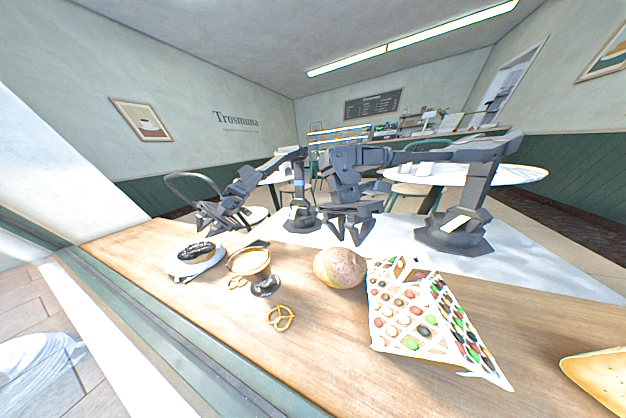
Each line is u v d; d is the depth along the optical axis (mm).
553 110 1611
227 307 323
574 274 369
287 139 4964
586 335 221
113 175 1806
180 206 2508
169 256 442
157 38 1889
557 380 186
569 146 1395
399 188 1252
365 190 271
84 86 1522
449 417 170
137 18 1606
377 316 218
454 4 1887
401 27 2179
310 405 176
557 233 1093
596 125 1257
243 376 204
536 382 186
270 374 218
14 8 1187
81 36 1455
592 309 250
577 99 1424
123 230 789
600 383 166
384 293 236
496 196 1779
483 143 281
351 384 201
